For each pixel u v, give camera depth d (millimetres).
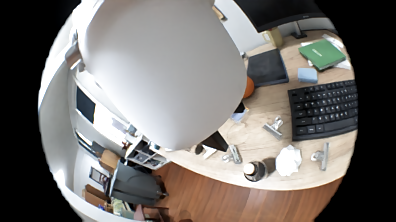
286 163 105
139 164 1693
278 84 237
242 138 244
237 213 494
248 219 386
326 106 81
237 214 485
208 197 794
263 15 171
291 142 140
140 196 956
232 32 435
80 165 1607
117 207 917
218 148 55
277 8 117
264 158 170
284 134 163
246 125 257
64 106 708
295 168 88
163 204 1055
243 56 431
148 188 1023
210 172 245
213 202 718
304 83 161
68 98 798
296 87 181
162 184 1396
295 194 276
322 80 106
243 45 480
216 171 235
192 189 990
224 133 299
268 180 132
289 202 266
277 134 168
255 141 211
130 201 799
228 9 317
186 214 751
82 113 1132
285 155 114
